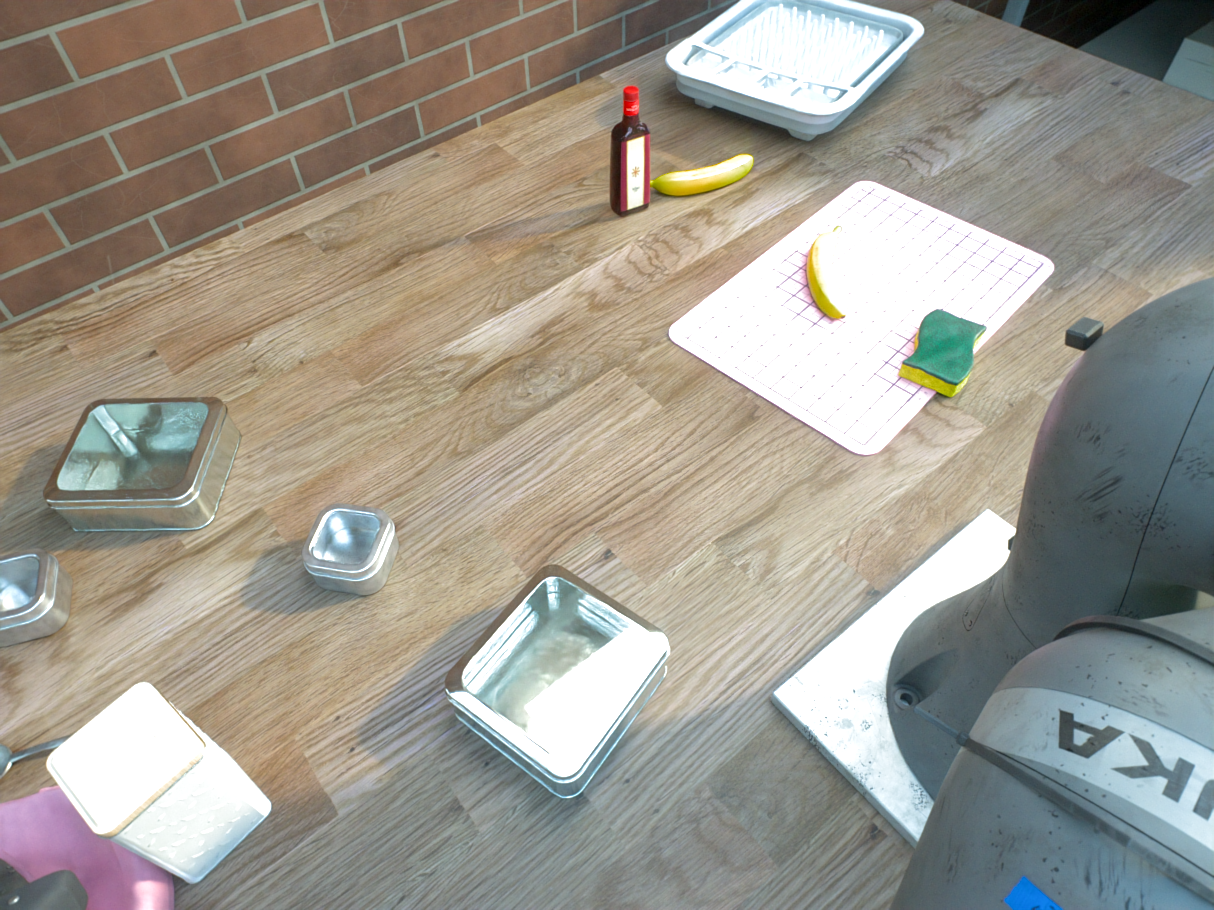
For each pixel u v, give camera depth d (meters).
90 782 0.571
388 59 1.251
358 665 0.781
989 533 0.824
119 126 1.070
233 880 0.671
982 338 1.000
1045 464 0.477
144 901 0.630
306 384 1.010
